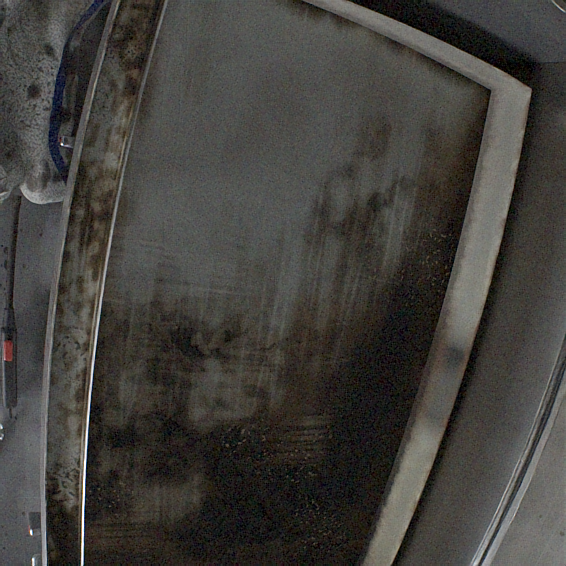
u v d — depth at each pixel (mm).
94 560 483
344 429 599
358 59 485
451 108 556
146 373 465
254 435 540
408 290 591
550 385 517
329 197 510
